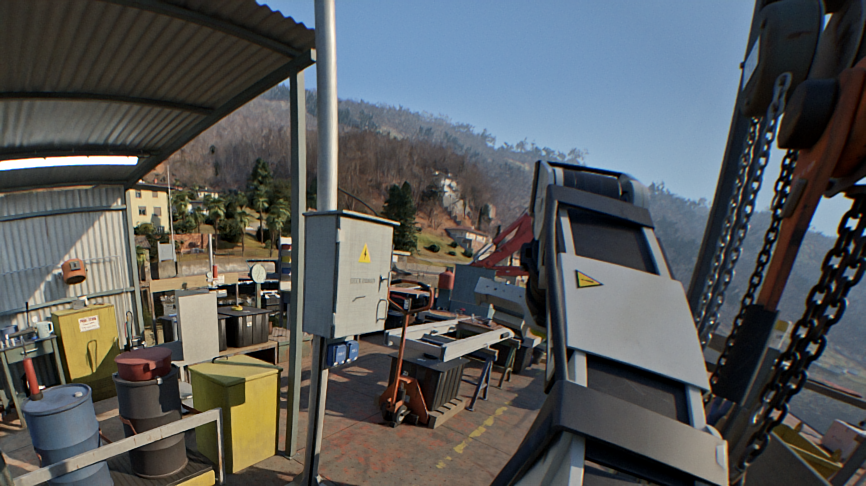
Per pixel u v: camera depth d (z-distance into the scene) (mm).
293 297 1940
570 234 130
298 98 1321
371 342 5514
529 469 129
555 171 146
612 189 125
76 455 1686
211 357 2788
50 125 1658
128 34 985
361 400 3374
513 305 309
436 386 2720
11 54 916
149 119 1871
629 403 83
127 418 1903
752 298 224
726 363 171
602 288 109
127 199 3224
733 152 227
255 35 1049
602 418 86
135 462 2071
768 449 360
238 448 2292
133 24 922
